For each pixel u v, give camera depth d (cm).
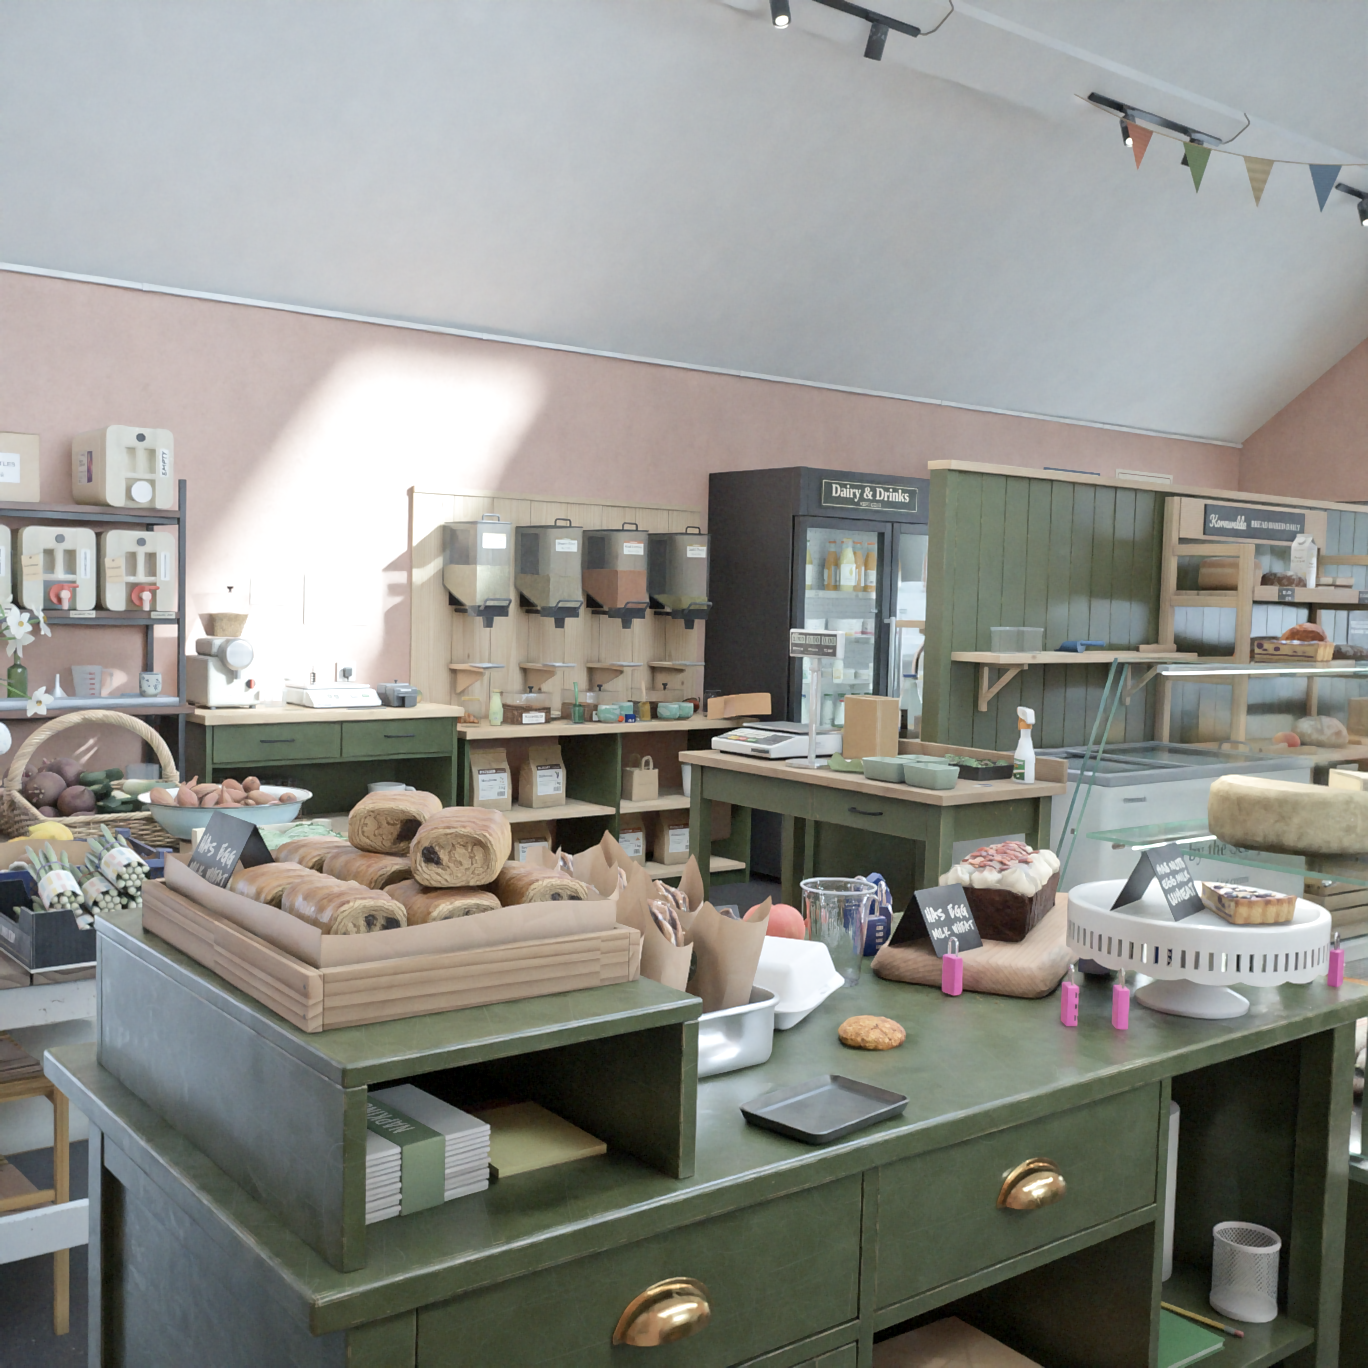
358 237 590.4
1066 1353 174.5
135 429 530.8
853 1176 134.7
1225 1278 197.4
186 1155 124.5
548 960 121.3
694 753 503.6
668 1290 121.2
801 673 703.0
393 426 640.8
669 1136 122.9
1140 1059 157.8
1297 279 870.6
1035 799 445.8
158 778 588.6
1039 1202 147.5
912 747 494.0
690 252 666.3
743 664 729.5
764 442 770.0
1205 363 919.5
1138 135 622.7
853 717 498.0
